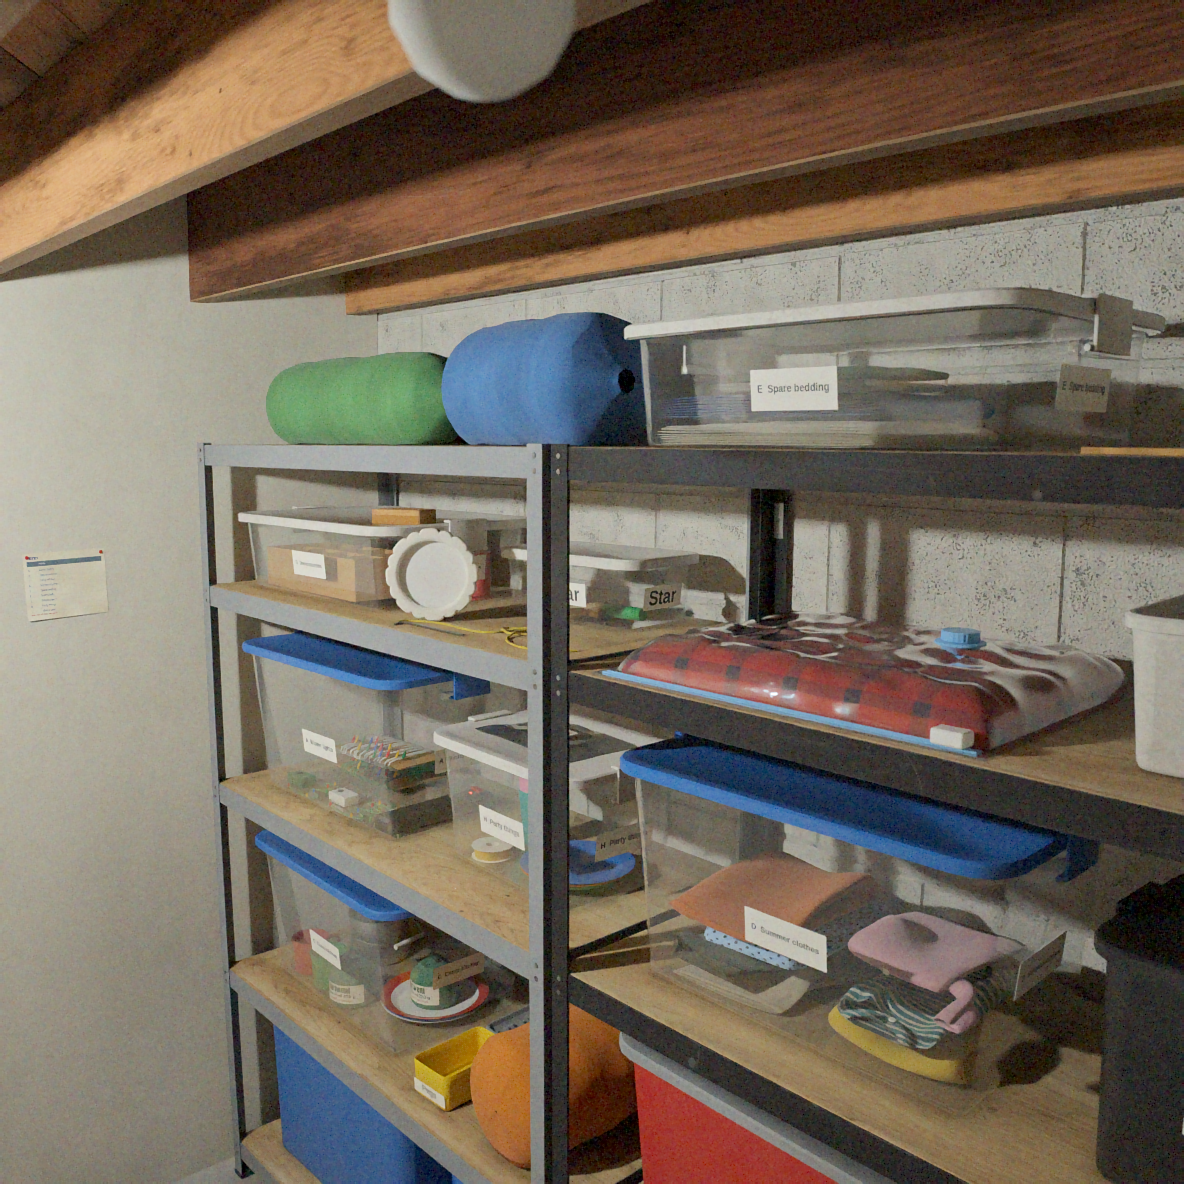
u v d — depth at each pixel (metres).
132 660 2.447
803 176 1.687
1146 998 1.089
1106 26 0.958
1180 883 1.261
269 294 2.577
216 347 2.504
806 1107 1.306
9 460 2.230
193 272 2.423
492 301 2.435
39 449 2.268
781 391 1.330
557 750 1.592
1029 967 1.307
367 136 1.857
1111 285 1.446
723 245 1.816
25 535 2.267
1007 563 1.594
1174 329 1.392
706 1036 1.451
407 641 1.867
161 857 2.537
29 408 2.246
